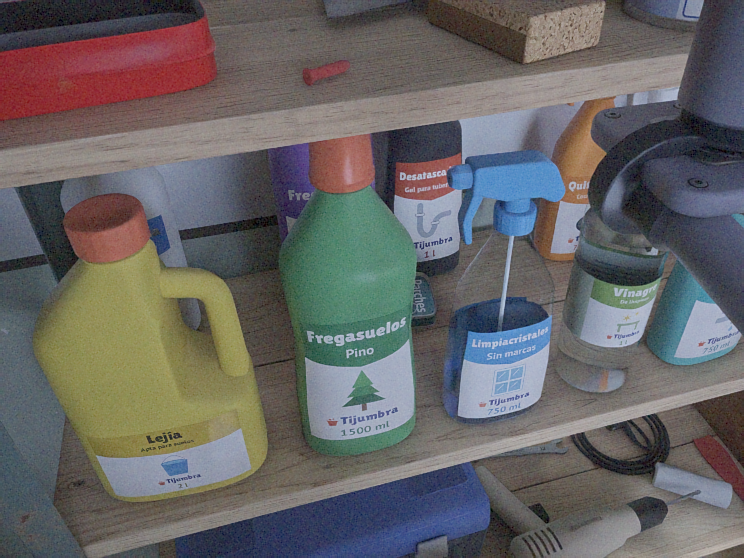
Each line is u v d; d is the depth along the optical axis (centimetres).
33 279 78.2
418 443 61.8
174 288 47.7
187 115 35.4
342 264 46.7
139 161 35.0
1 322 80.7
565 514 99.5
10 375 86.0
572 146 74.3
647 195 18.2
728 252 16.2
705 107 17.6
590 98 40.5
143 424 50.7
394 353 53.9
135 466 53.7
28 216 67.8
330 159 42.7
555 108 83.2
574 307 61.3
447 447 61.3
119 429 50.6
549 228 81.1
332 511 81.1
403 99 37.0
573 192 77.2
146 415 50.2
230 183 77.4
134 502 57.7
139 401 49.1
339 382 54.1
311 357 52.8
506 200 48.6
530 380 60.3
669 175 17.4
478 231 92.6
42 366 46.8
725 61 16.7
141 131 34.1
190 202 77.6
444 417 64.2
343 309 48.9
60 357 45.6
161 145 34.8
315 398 55.6
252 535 78.7
